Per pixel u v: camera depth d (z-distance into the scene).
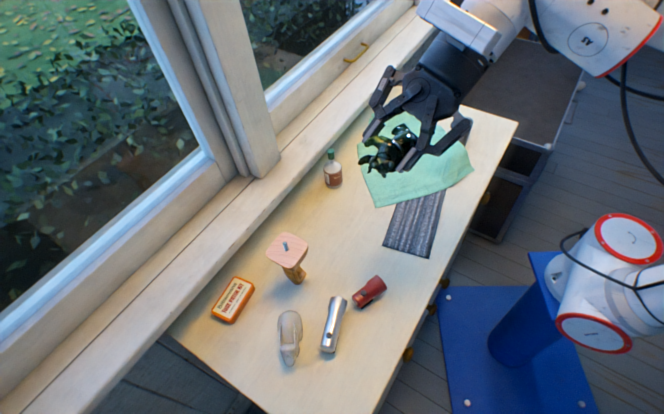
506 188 1.306
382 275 0.706
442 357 1.292
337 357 0.618
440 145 0.446
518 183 1.259
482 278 1.467
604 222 0.724
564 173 1.777
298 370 0.609
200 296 0.702
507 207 1.369
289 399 0.583
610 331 0.617
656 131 1.915
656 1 0.420
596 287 0.633
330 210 0.811
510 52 1.439
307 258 0.739
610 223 0.722
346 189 0.846
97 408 0.636
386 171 0.484
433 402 1.208
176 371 0.801
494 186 1.331
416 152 0.464
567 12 0.387
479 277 1.470
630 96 2.100
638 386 1.200
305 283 0.706
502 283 1.449
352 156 0.911
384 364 0.606
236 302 0.667
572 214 1.628
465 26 0.363
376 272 0.711
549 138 1.133
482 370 1.247
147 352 0.691
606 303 0.607
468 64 0.416
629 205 1.640
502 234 1.489
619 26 0.376
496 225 1.473
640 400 1.176
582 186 1.721
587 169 1.784
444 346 1.302
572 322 0.659
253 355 0.628
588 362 1.254
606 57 0.394
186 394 0.878
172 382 0.805
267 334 0.649
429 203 0.803
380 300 0.675
